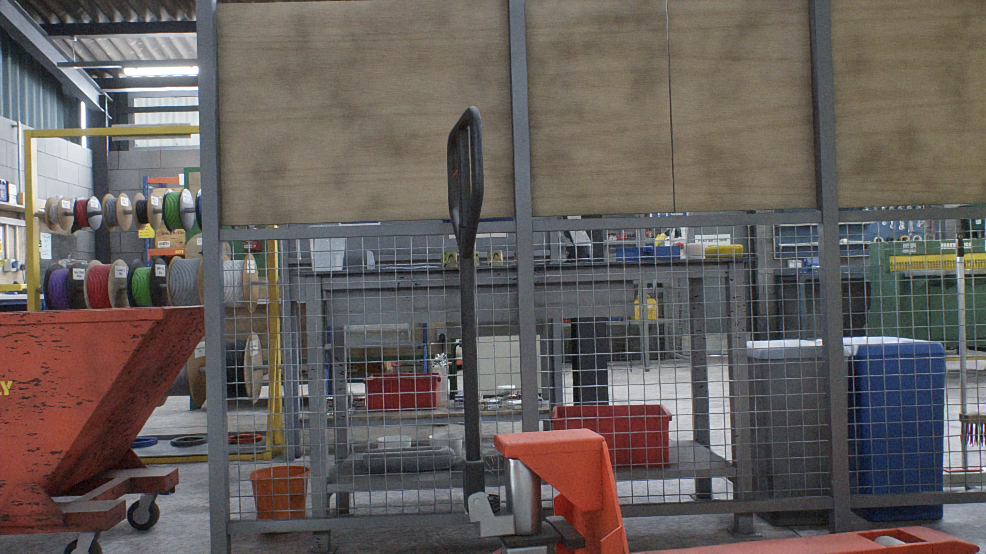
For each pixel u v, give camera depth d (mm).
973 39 2754
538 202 2698
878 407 2700
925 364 2851
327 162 2678
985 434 2710
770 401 2685
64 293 4410
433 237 4319
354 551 2725
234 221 2665
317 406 2716
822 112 2683
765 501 2663
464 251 1974
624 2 2718
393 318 2779
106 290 4397
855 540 2392
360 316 2775
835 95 2736
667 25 2731
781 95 2730
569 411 3098
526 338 2639
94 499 2712
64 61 8316
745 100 2726
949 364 7818
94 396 2527
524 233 2644
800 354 2690
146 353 2644
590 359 4272
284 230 2628
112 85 9069
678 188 2714
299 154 2675
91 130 4510
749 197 2721
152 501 3075
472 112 1834
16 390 2520
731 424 2795
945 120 2746
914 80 2745
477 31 2701
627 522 2955
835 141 2683
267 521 2612
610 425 2811
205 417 5931
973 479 3212
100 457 2872
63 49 8507
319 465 2713
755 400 2683
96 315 2524
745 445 2760
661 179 2712
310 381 2717
